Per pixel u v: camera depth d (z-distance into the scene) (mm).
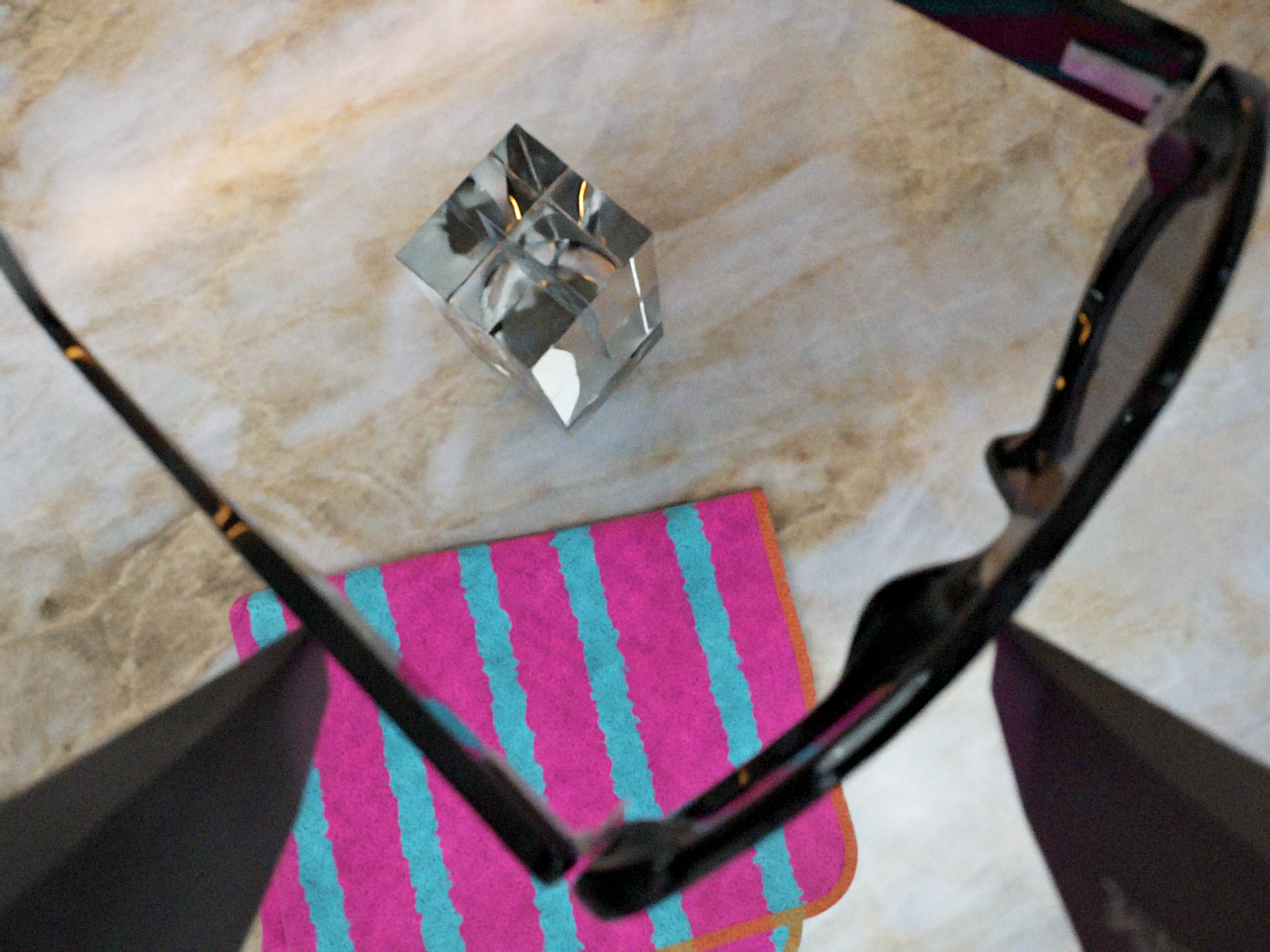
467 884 343
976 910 343
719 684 345
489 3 404
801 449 370
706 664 346
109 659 372
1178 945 88
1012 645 118
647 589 353
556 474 374
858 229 381
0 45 413
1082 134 382
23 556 380
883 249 380
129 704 369
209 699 104
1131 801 94
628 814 343
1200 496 360
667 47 397
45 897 77
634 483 371
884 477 367
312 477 378
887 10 394
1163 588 356
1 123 407
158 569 376
